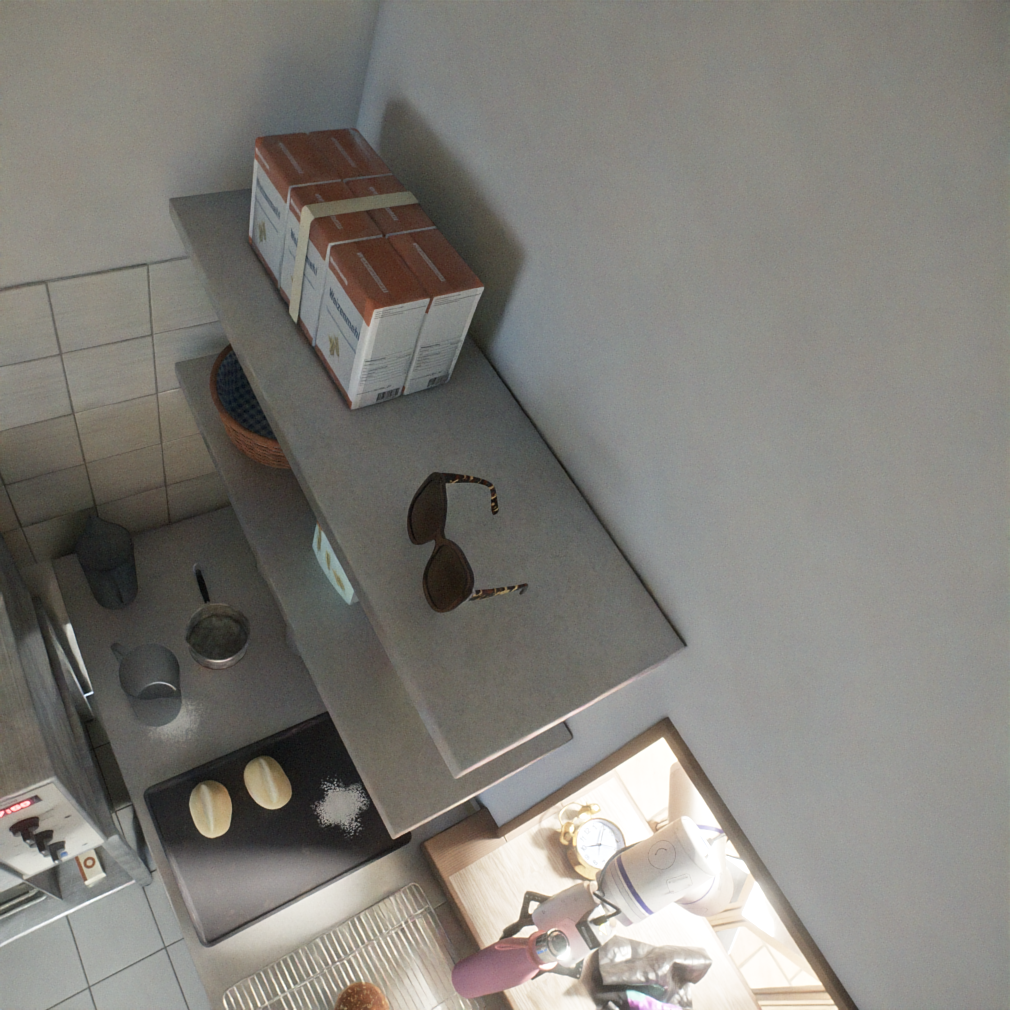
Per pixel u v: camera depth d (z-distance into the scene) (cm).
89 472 142.6
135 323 120.0
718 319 67.1
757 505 69.4
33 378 117.0
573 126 74.8
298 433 84.3
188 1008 183.1
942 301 49.7
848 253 54.6
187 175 104.1
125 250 108.5
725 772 83.3
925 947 65.2
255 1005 120.9
